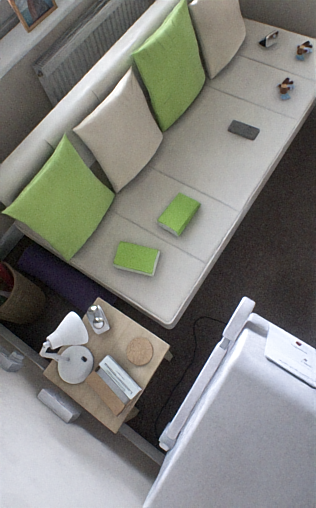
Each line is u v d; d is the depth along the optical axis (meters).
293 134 1.626
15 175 1.216
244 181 1.519
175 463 0.622
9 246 1.905
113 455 1.099
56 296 1.791
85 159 1.435
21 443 0.780
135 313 1.709
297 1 1.965
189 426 0.663
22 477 0.659
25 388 1.146
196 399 0.807
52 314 1.754
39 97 1.589
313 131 2.035
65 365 1.183
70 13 1.505
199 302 1.696
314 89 1.687
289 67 1.766
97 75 1.367
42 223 1.253
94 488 0.808
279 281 1.695
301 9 1.987
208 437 0.606
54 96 1.548
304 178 1.913
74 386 1.174
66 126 1.298
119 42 1.449
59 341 0.957
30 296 1.606
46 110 1.665
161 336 1.650
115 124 1.345
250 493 0.578
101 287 1.704
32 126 1.640
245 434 0.587
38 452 0.793
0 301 1.399
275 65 1.783
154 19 1.472
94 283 1.716
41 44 1.457
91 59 1.623
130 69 1.377
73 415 1.109
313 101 1.679
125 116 1.365
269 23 2.163
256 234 1.809
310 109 1.722
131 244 1.403
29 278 1.850
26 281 1.593
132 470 1.085
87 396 1.157
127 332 1.229
